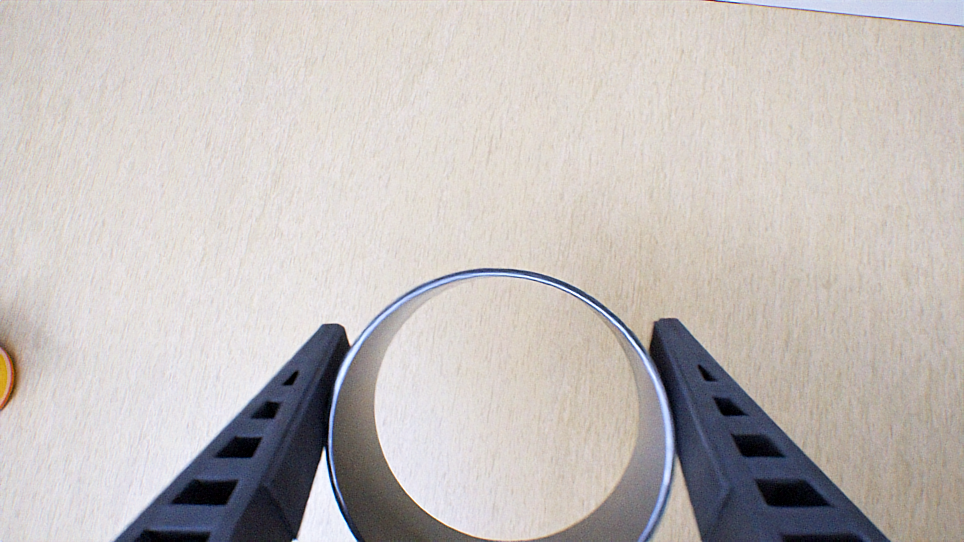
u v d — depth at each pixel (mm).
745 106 238
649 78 243
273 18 262
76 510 224
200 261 241
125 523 221
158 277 241
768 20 245
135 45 264
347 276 235
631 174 235
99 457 227
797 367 216
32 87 264
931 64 236
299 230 240
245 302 236
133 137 255
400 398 224
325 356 98
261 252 240
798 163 231
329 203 242
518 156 240
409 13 257
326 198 242
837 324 218
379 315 92
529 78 247
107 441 228
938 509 203
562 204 235
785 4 243
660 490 88
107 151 254
